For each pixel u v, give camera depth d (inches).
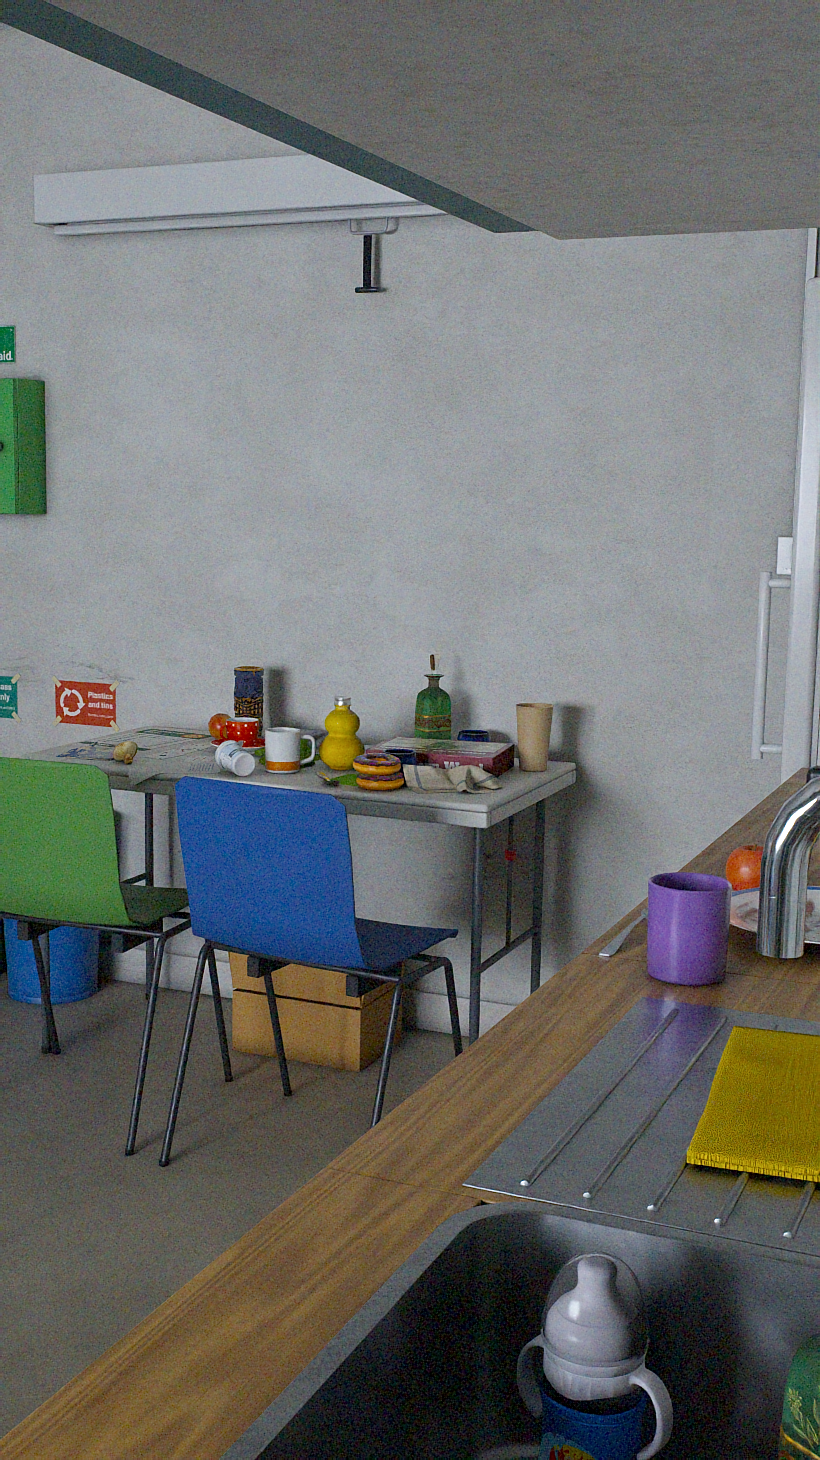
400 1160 45.67
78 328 171.73
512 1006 161.00
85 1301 109.24
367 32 10.54
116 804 177.54
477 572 157.10
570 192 16.05
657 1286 41.27
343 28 10.46
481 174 15.21
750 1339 40.38
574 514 152.45
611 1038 56.00
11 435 170.23
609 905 156.02
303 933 123.65
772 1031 55.58
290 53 11.08
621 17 10.11
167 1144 131.21
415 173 15.27
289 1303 37.56
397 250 156.19
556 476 152.68
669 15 10.05
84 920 134.67
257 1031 156.99
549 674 155.47
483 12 10.05
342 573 162.94
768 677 147.07
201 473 167.98
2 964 185.22
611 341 148.93
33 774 131.40
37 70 169.72
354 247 157.94
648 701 151.87
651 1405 41.51
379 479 160.01
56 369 173.49
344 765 146.81
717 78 11.55
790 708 113.24
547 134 13.46
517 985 160.99
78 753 152.51
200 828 125.60
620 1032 56.63
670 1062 53.73
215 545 168.41
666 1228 41.59
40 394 173.72
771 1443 40.31
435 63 11.28
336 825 118.94
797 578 111.90
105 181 163.88
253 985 156.38
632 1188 43.95
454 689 159.65
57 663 178.30
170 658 172.36
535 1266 42.50
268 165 156.43
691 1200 43.27
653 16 10.08
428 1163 45.50
